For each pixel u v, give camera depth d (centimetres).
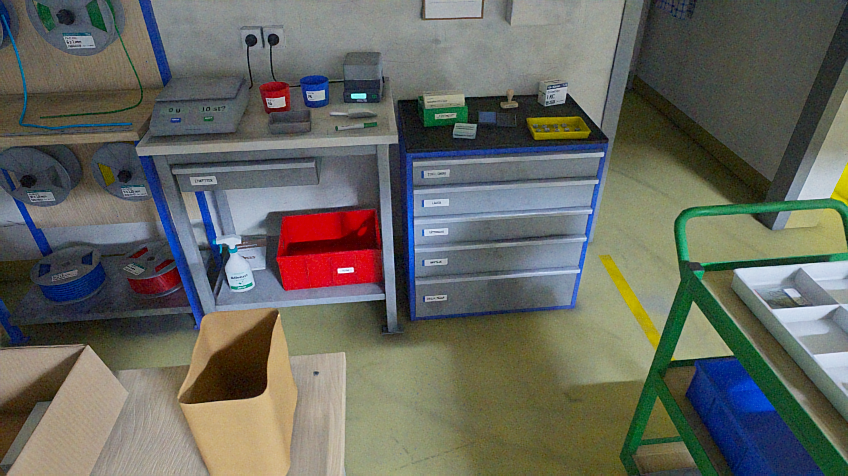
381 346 218.9
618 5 211.3
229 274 210.4
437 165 189.0
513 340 221.5
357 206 251.0
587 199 204.3
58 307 219.1
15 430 87.9
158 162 170.8
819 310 107.0
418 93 222.9
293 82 210.9
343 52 210.2
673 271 257.8
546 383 203.5
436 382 204.0
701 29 360.7
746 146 324.3
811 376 96.1
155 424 89.2
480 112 209.1
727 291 116.1
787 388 92.0
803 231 284.9
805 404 92.3
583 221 210.0
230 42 203.6
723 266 121.3
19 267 249.9
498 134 196.1
